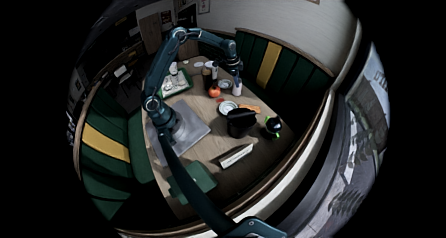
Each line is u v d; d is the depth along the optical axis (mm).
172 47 205
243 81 1169
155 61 212
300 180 165
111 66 2126
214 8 1039
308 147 216
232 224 55
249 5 654
